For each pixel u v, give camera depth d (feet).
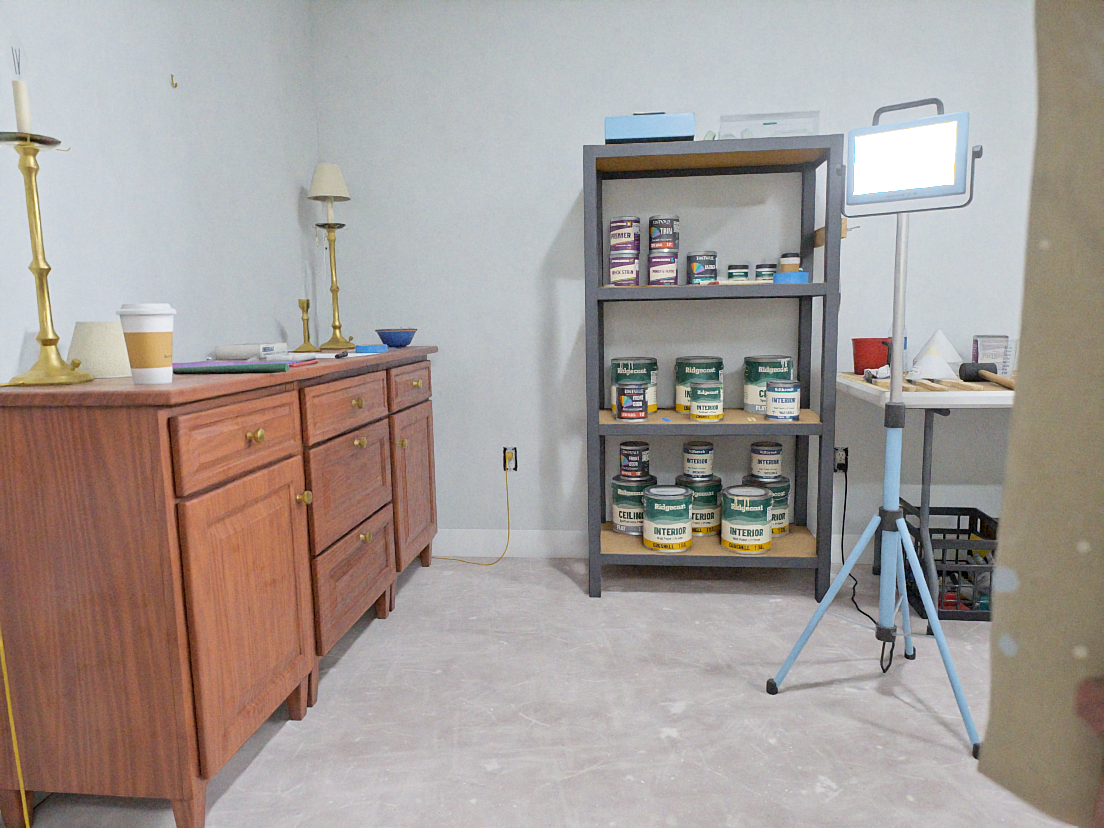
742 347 9.079
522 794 4.910
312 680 6.012
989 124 8.440
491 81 8.984
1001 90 8.380
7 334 4.746
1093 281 1.552
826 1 8.456
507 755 5.347
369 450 7.084
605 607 7.997
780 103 8.656
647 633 7.331
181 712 4.294
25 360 4.884
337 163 9.326
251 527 4.901
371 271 9.464
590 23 8.770
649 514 8.239
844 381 7.912
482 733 5.634
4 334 4.723
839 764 5.167
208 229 6.957
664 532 8.156
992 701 1.806
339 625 6.313
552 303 9.264
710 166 8.686
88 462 4.144
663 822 4.616
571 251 9.152
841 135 7.350
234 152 7.408
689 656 6.826
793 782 4.980
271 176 8.148
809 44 8.536
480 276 9.318
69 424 4.126
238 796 4.946
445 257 9.335
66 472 4.168
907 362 8.888
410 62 9.060
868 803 4.755
